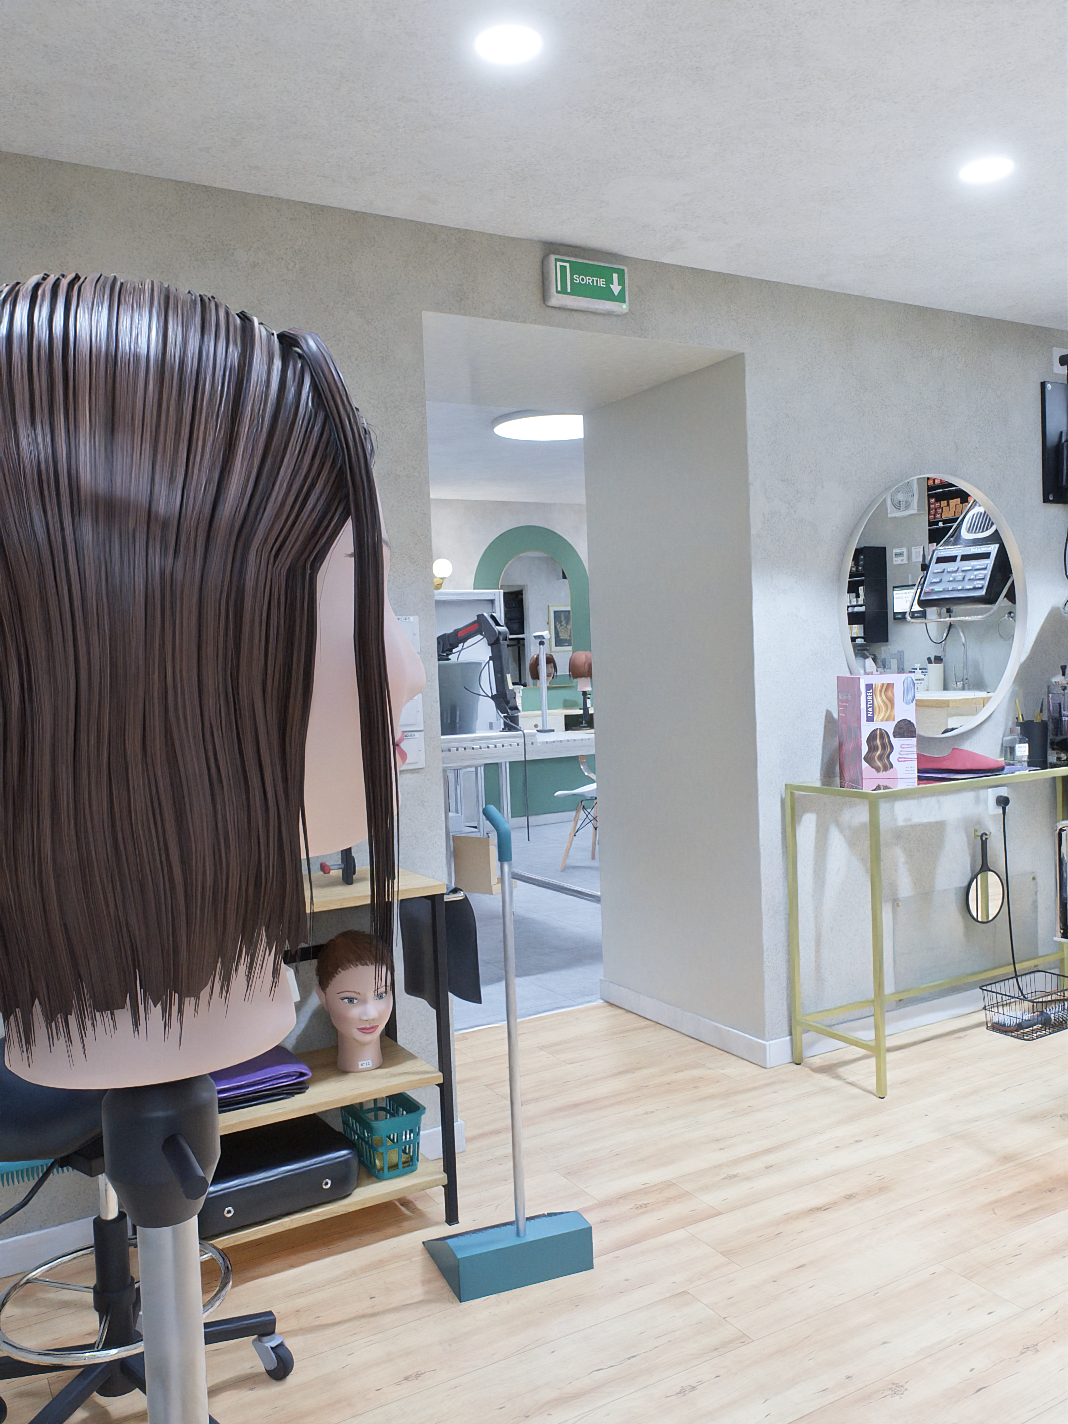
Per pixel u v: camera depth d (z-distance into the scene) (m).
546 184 2.509
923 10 1.883
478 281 2.767
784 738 3.283
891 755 3.278
